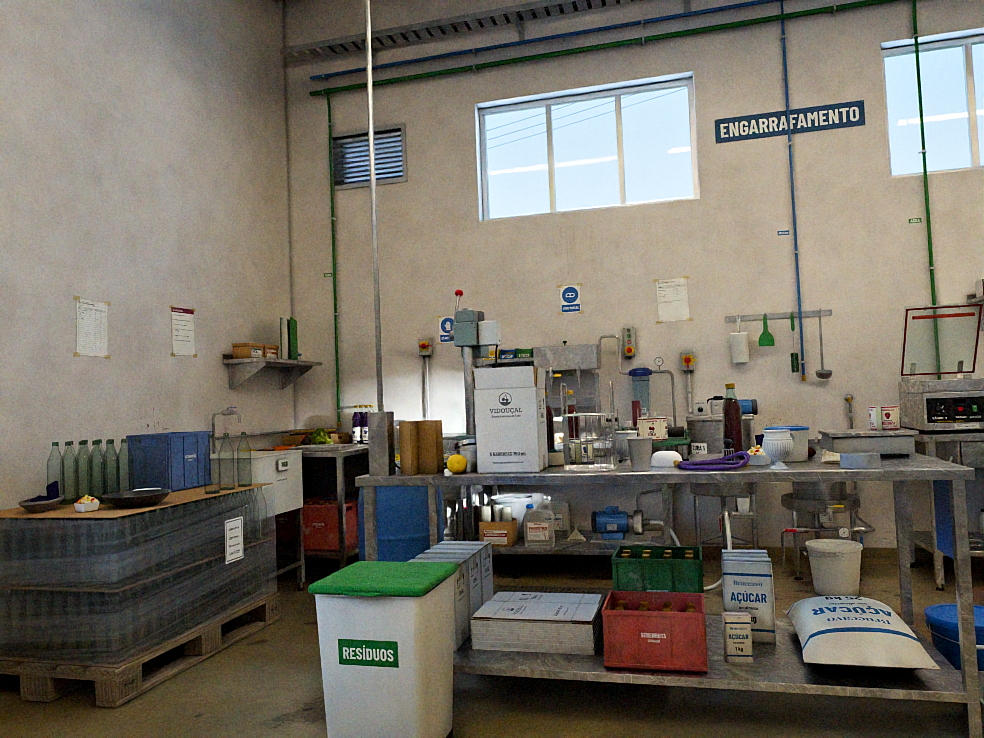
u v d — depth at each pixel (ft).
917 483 15.505
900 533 9.563
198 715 9.161
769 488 16.261
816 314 16.113
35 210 11.946
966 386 13.415
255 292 17.889
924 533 14.929
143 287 14.223
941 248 15.534
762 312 16.421
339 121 19.308
